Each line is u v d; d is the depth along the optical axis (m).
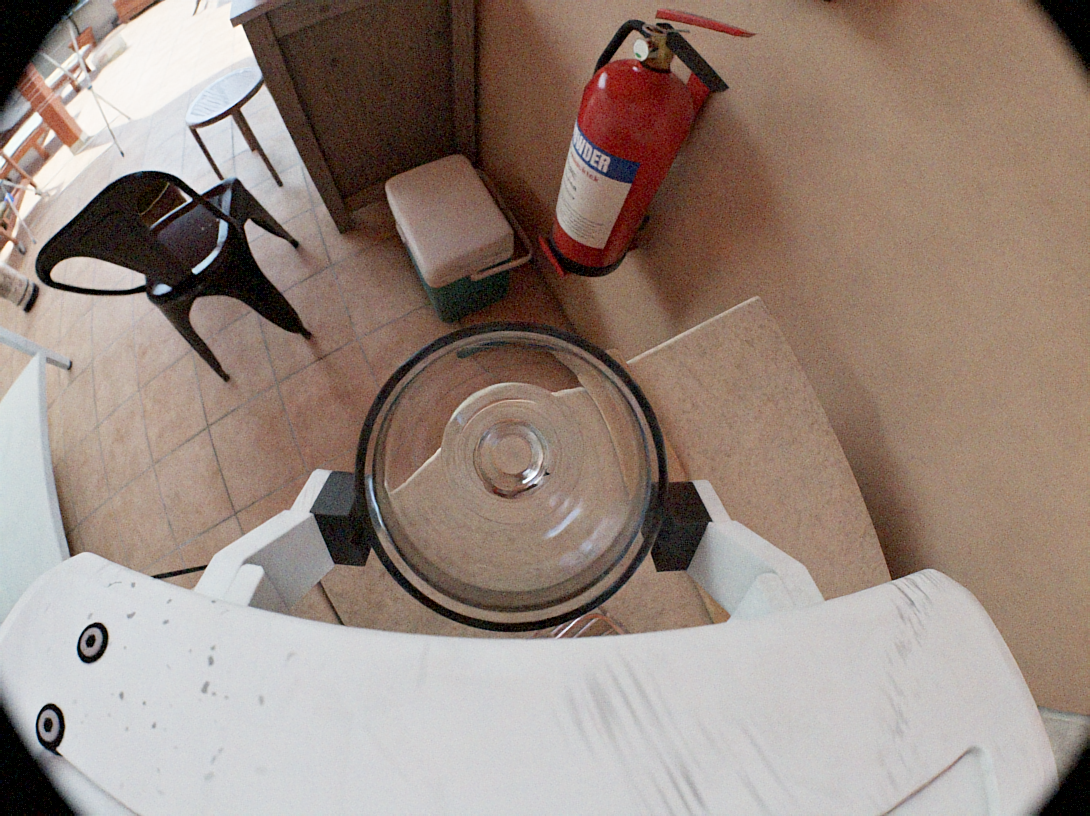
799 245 0.426
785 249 0.449
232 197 0.772
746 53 0.321
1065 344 0.160
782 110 0.335
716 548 0.083
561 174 0.865
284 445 1.082
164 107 1.285
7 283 0.673
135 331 1.047
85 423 0.926
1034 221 0.151
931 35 0.140
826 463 0.350
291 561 0.071
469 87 0.951
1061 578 0.182
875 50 0.198
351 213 1.277
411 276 1.256
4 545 0.510
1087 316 0.129
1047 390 0.190
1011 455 0.246
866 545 0.339
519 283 1.303
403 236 0.961
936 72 0.161
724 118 0.413
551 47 0.606
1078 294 0.133
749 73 0.337
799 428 0.353
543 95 0.734
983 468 0.286
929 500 0.374
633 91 0.357
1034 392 0.205
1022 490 0.237
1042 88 0.080
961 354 0.280
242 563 0.059
